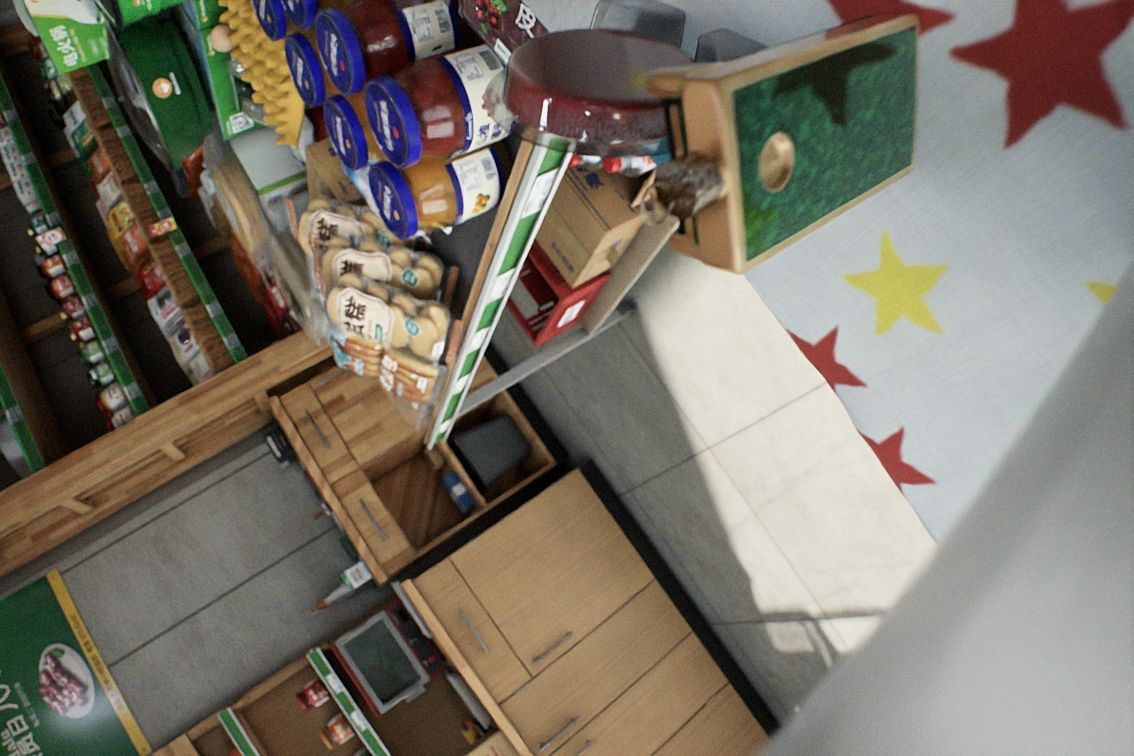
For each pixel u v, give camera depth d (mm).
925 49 162
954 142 169
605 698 2094
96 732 2013
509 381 1588
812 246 231
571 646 2128
